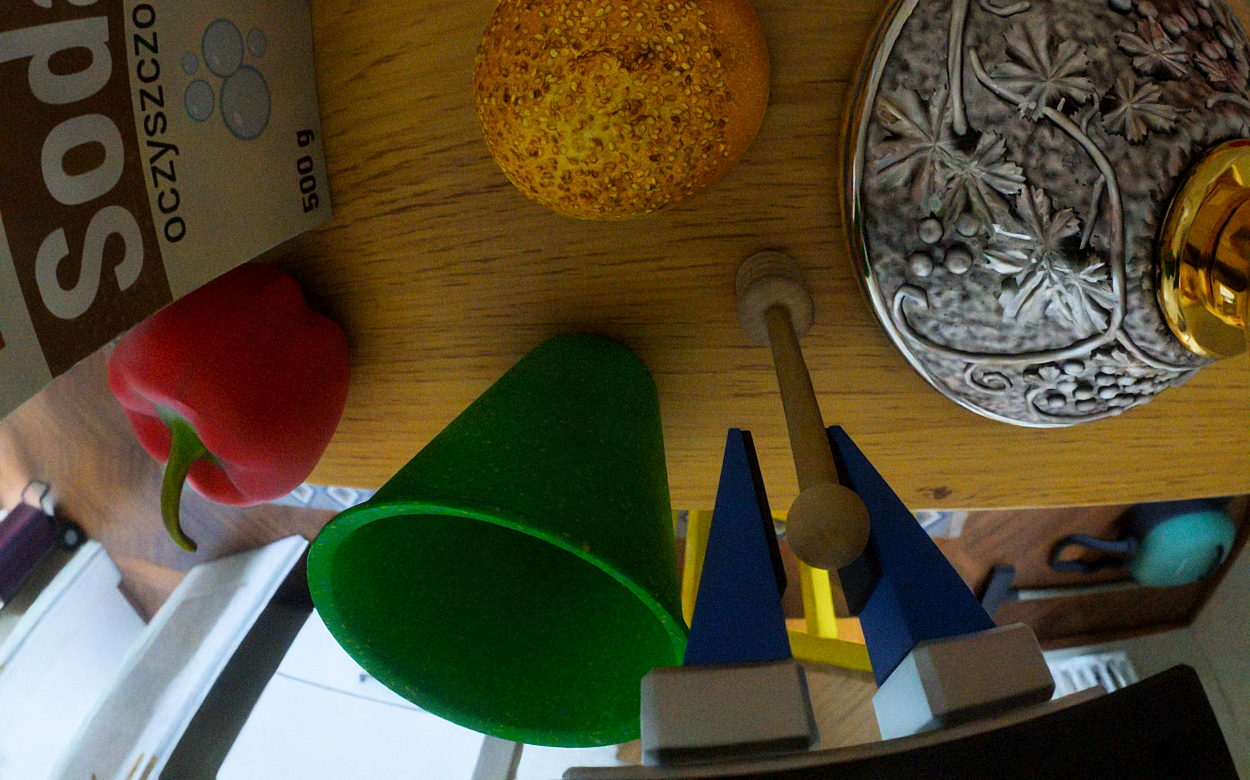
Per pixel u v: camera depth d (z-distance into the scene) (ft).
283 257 0.595
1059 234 0.327
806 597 3.331
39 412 5.561
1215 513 3.377
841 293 0.542
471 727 0.423
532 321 0.603
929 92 0.365
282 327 0.512
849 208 0.459
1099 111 0.281
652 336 0.595
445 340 0.629
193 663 4.158
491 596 0.506
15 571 5.517
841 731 1.953
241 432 0.456
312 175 0.509
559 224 0.543
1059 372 0.415
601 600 0.506
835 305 0.550
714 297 0.563
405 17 0.445
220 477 0.536
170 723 3.446
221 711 4.911
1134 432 0.569
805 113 0.458
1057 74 0.292
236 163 0.398
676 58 0.353
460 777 3.794
